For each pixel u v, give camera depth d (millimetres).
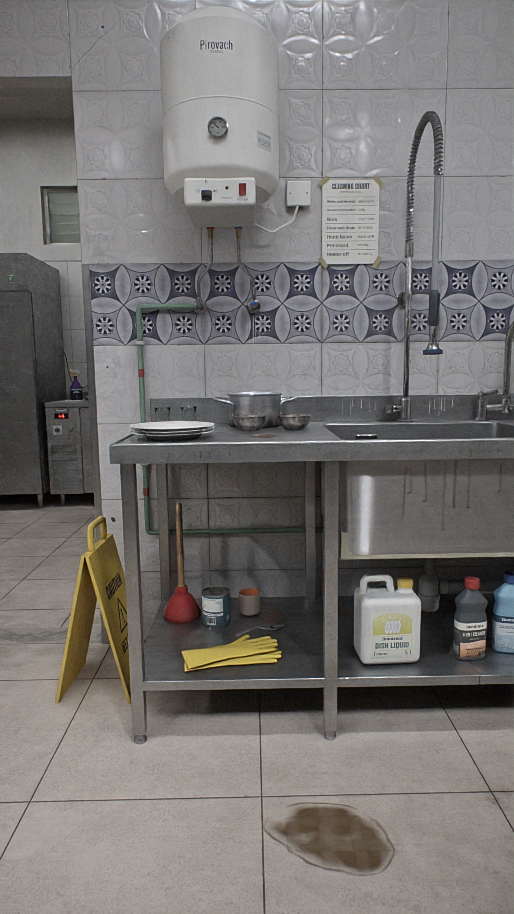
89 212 2114
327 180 2103
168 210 2117
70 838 1361
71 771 1591
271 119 1793
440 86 2071
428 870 1262
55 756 1654
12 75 2045
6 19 2020
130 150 2086
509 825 1384
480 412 2156
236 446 1554
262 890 1218
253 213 1852
